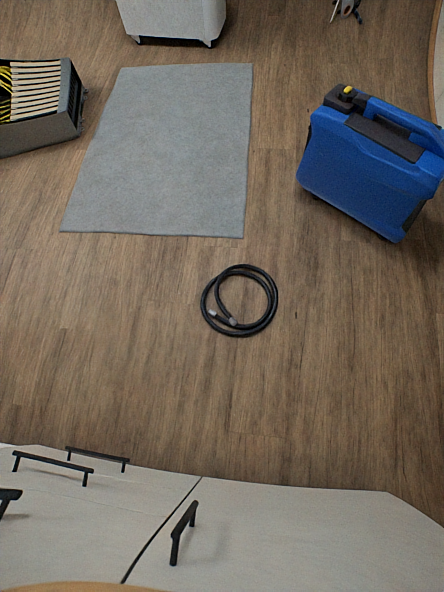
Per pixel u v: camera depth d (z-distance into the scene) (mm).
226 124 1537
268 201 1359
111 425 1068
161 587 300
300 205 1341
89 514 448
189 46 1842
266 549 403
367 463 971
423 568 458
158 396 1094
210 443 1029
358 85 1617
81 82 1703
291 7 1914
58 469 697
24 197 1467
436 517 908
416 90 1576
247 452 1012
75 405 1098
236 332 1141
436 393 1031
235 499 682
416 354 1086
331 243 1266
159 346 1158
